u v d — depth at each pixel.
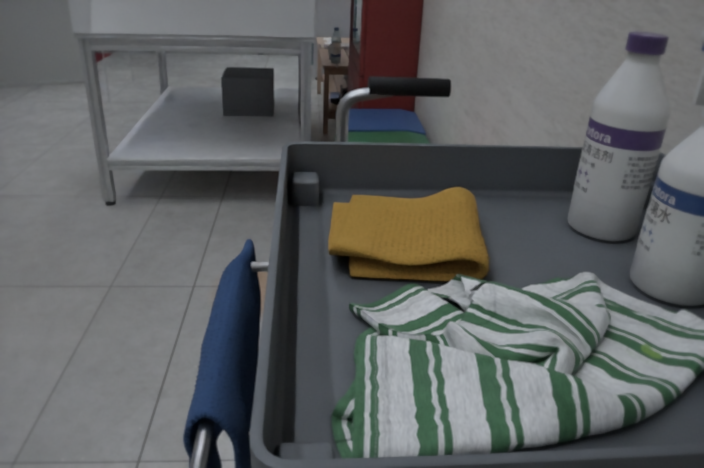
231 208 2.707
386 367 0.386
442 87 0.910
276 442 0.338
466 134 1.805
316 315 0.458
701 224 0.453
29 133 3.592
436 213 0.572
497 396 0.358
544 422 0.343
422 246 0.520
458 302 0.455
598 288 0.481
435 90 0.911
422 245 0.519
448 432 0.335
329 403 0.371
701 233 0.455
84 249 2.300
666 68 0.794
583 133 1.040
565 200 0.691
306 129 2.613
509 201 0.681
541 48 1.226
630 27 0.884
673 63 0.779
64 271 2.144
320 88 4.772
